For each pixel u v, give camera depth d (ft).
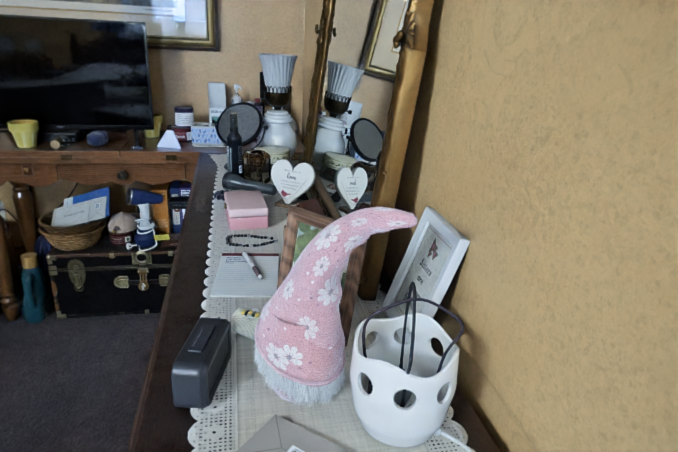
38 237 7.632
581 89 1.656
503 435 2.203
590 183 1.625
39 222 6.959
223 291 3.158
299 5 7.709
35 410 5.608
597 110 1.586
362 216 1.911
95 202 7.277
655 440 1.396
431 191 2.942
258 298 3.133
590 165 1.623
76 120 6.788
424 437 2.013
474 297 2.441
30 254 7.157
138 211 7.217
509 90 2.087
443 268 2.563
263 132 5.756
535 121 1.913
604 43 1.549
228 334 2.489
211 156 6.404
